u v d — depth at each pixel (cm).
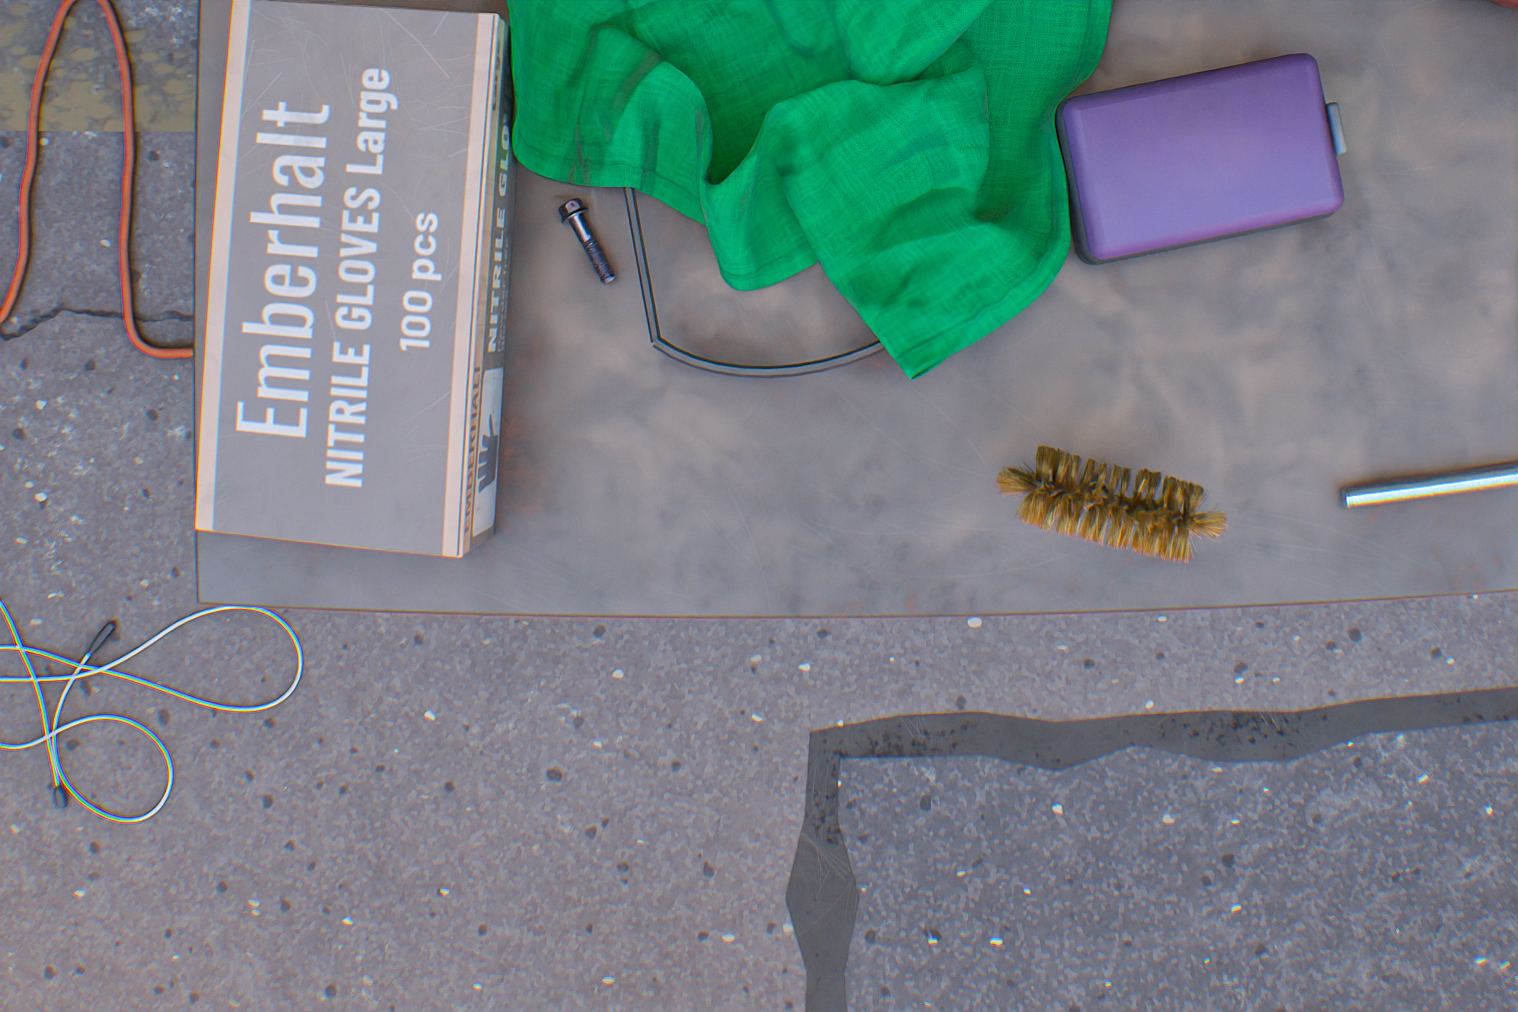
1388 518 96.5
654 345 93.8
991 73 99.4
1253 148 93.1
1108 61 99.7
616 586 96.2
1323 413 97.3
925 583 96.2
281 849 177.9
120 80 188.2
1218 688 180.1
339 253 90.0
